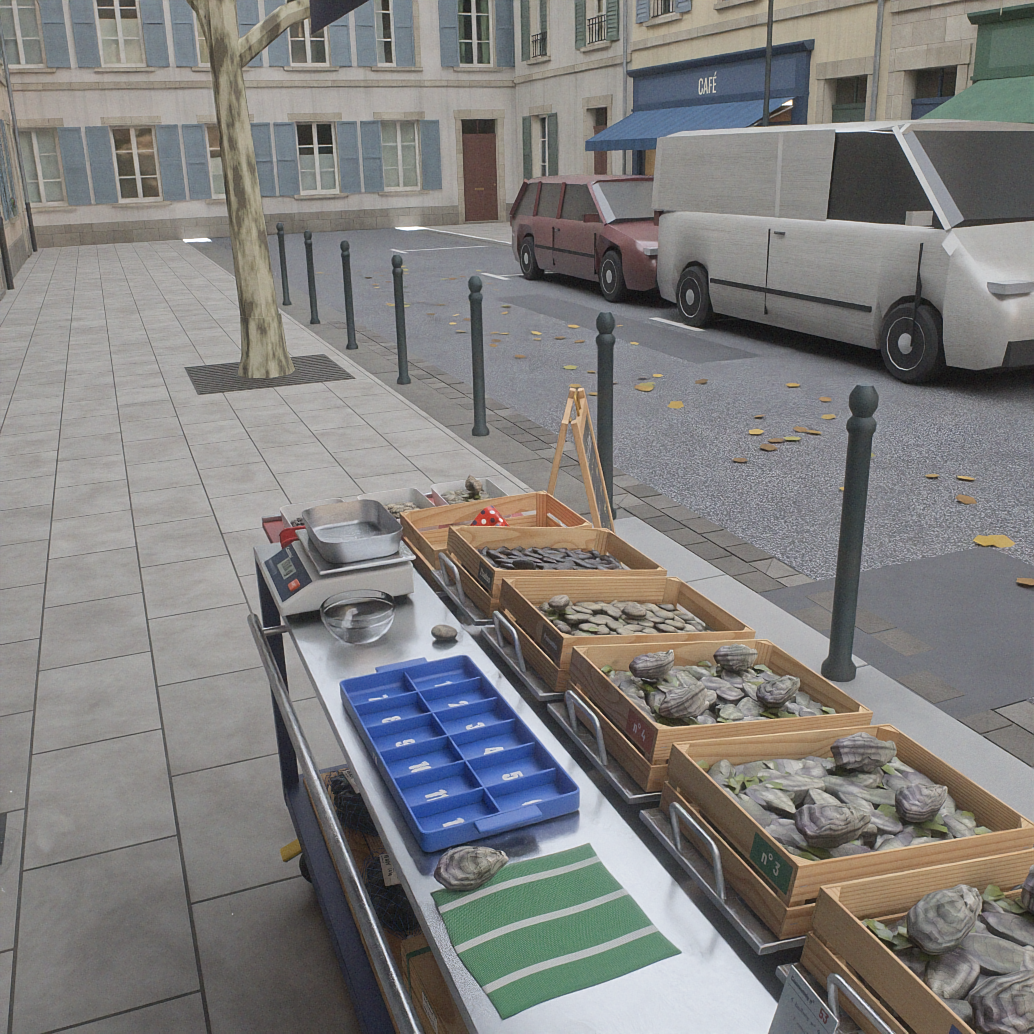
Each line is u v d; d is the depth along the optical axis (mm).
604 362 4783
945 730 3144
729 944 1258
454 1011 1683
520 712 1630
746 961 1230
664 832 1313
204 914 2441
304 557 2086
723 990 1073
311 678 1766
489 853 1230
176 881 2557
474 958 1125
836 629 3421
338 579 1982
